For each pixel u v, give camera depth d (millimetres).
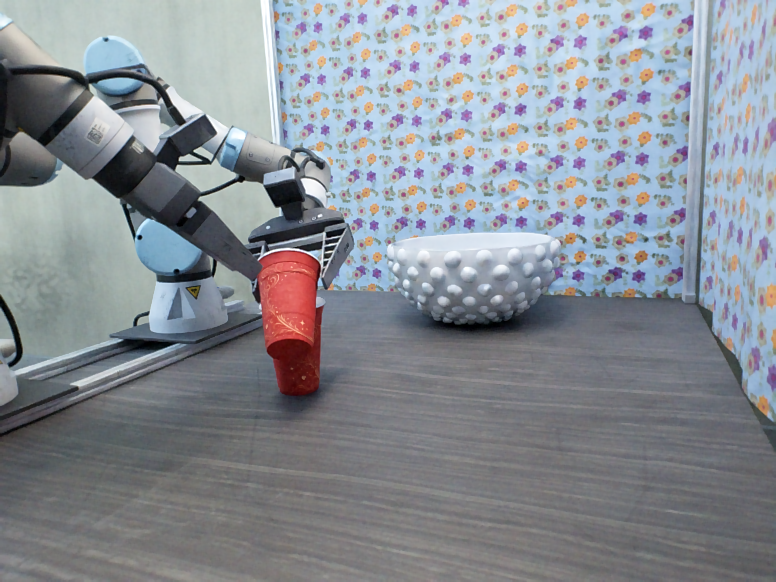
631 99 1061
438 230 1263
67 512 448
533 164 1150
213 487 475
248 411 637
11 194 2685
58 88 455
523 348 819
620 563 355
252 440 561
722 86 909
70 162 483
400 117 1245
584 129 1100
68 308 2678
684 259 1052
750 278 602
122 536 412
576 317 984
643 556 360
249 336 975
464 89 1180
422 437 548
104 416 646
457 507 426
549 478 460
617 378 678
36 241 2678
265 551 386
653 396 617
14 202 2687
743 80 709
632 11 1035
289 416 617
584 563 357
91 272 2574
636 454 492
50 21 2392
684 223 1063
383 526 407
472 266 857
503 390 659
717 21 926
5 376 634
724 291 791
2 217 2740
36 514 448
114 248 2491
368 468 493
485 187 1203
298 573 362
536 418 577
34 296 2756
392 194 1280
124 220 2438
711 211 967
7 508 459
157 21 2182
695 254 1039
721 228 810
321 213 732
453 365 760
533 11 1099
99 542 406
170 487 479
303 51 1305
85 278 2596
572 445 515
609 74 1067
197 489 473
